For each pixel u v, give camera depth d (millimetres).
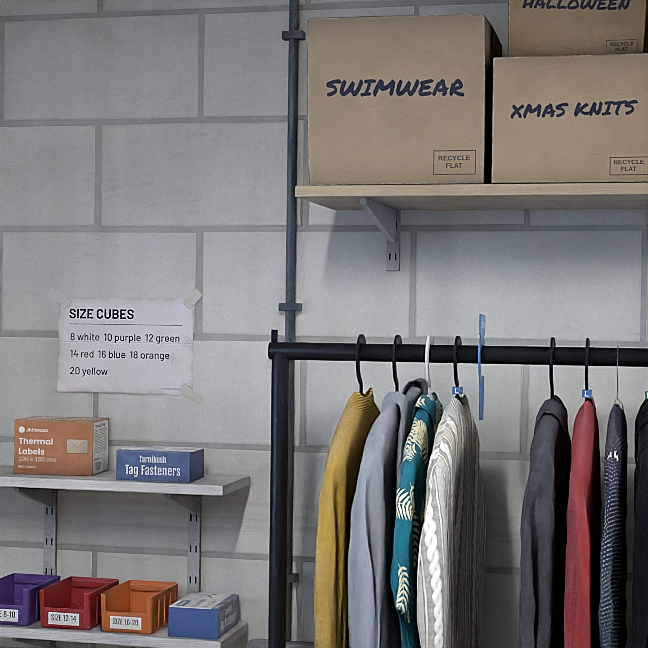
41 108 3021
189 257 2949
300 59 2892
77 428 2854
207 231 2941
